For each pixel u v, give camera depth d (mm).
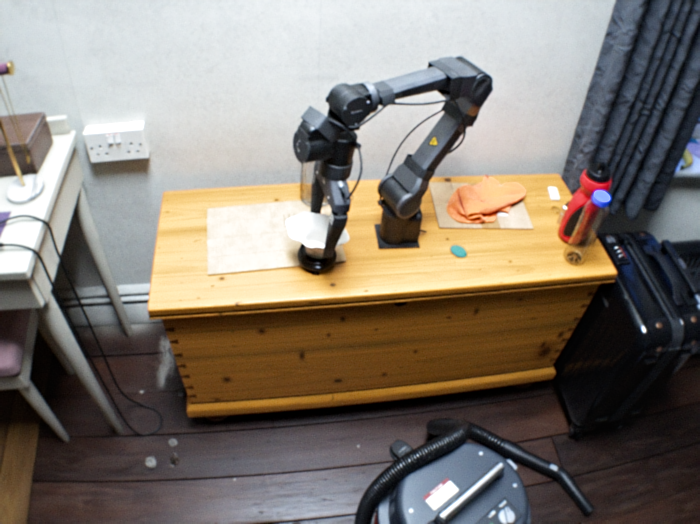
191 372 1300
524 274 1211
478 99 1038
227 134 1298
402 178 1153
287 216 1288
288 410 1562
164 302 1099
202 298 1113
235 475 1413
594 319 1361
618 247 1331
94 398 1297
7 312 1181
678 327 1180
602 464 1475
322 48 1173
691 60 1159
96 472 1375
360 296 1147
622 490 1416
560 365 1554
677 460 1477
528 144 1452
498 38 1208
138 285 1626
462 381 1512
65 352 1138
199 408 1411
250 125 1291
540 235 1302
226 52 1144
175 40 1103
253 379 1358
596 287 1291
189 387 1348
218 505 1350
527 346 1441
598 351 1347
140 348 1668
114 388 1563
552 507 1385
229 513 1338
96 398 1298
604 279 1243
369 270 1193
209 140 1302
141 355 1651
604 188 1148
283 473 1428
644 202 1462
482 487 1046
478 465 1143
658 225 1789
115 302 1560
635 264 1309
